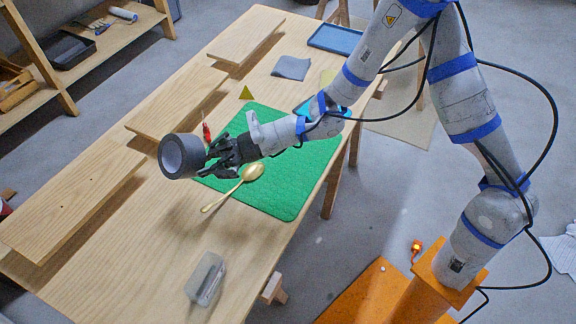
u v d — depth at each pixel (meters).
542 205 1.845
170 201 0.997
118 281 0.855
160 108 1.136
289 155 1.095
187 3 3.191
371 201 1.866
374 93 1.340
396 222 1.787
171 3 2.851
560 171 1.983
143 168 1.071
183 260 0.887
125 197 1.006
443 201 1.863
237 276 0.861
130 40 2.443
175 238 0.925
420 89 0.659
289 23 1.581
